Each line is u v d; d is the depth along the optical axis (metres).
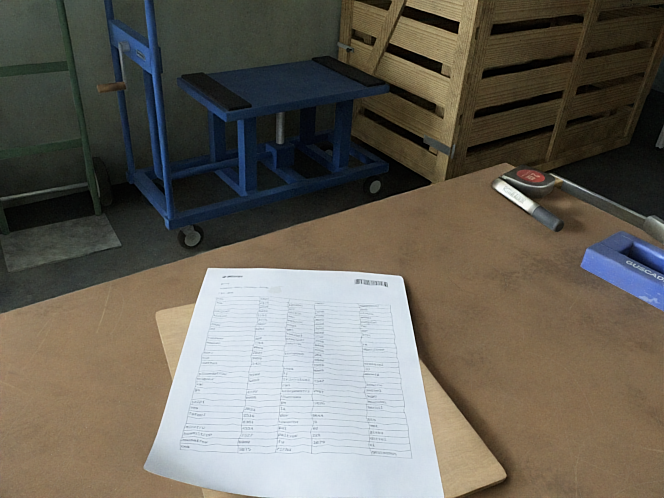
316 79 2.333
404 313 0.595
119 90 1.927
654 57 3.030
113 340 0.543
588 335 0.591
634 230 0.776
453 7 2.235
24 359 0.516
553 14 2.423
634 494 0.440
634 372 0.550
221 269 0.643
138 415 0.473
